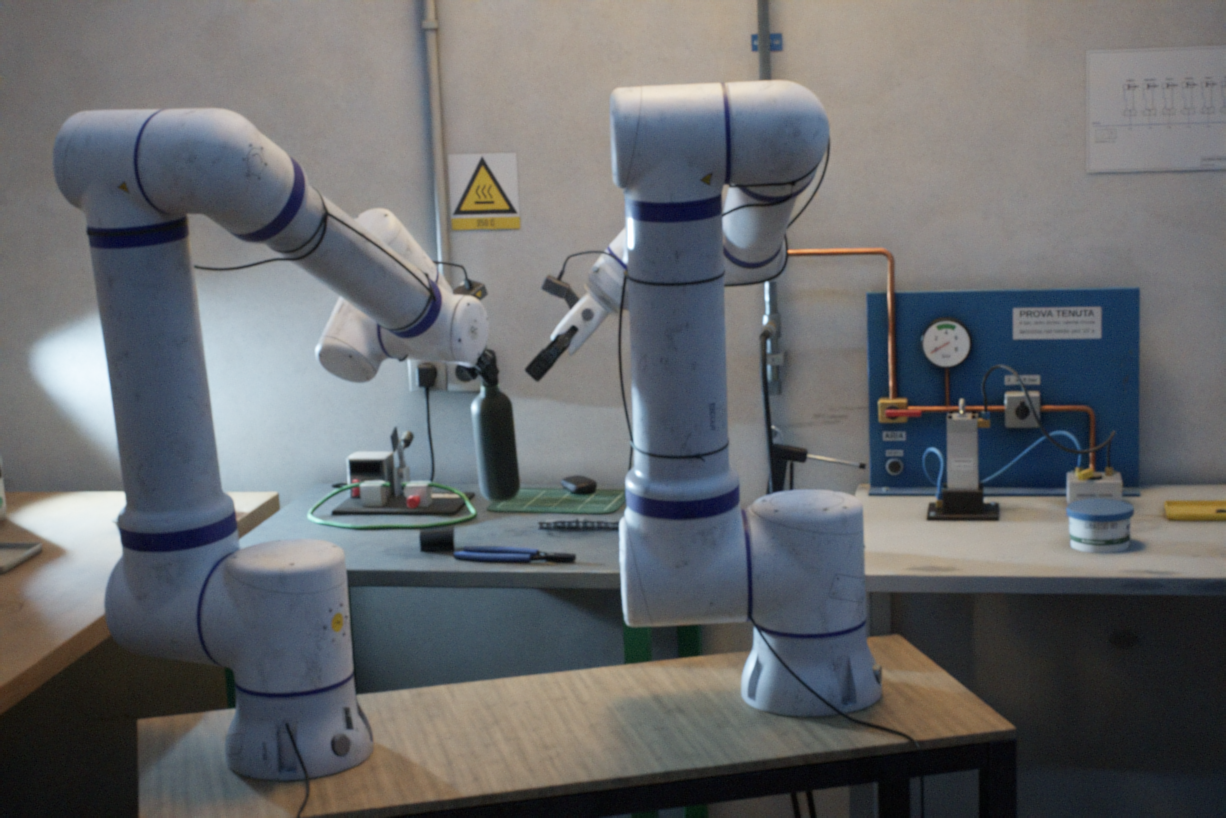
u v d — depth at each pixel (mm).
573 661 4027
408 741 2889
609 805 2730
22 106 4013
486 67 3830
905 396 3746
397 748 2864
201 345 2806
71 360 4098
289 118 3919
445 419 3979
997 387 3712
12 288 4091
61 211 4041
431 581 3393
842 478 3858
